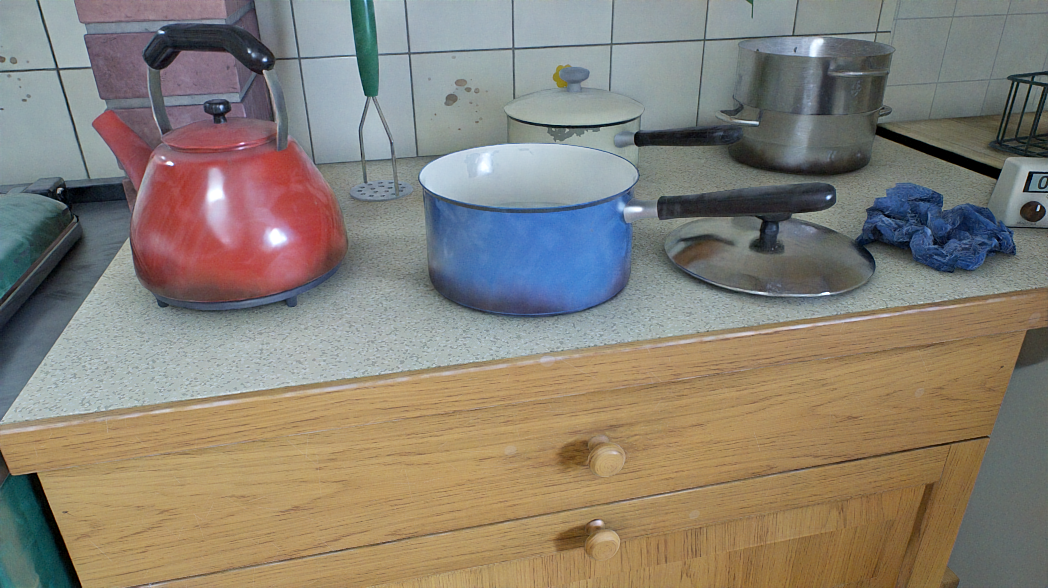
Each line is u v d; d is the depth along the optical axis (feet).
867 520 2.621
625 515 2.321
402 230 2.714
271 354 1.919
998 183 2.693
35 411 1.700
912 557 2.777
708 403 2.194
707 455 2.287
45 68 3.074
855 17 3.804
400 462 2.029
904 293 2.196
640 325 2.037
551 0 3.421
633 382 1.977
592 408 2.101
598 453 2.060
